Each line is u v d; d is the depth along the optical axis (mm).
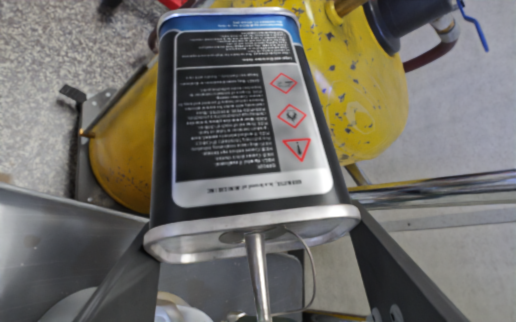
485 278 742
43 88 756
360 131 321
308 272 1124
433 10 315
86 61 854
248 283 408
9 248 245
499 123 834
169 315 159
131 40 980
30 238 256
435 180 202
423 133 983
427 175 928
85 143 686
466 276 771
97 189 677
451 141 911
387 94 348
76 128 785
